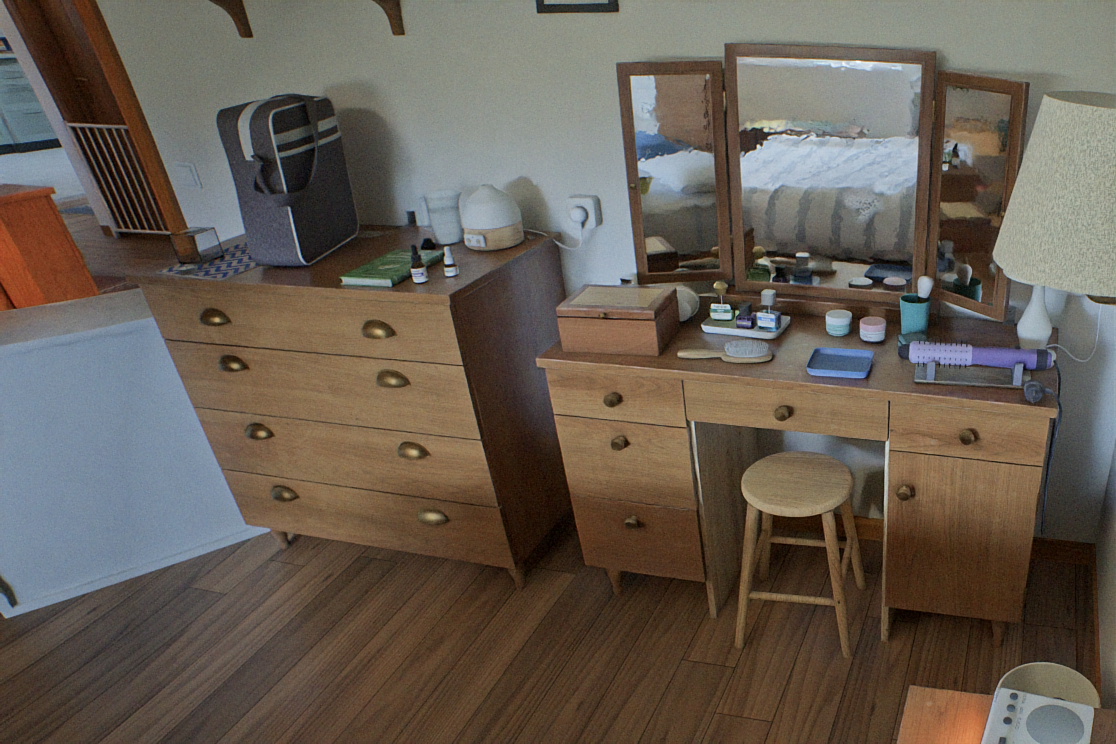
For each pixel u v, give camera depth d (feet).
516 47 6.510
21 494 6.578
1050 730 3.914
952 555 6.735
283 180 5.971
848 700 6.811
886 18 6.098
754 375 6.106
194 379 6.708
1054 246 2.097
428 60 6.638
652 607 7.625
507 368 6.851
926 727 4.165
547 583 7.810
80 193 20.529
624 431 6.521
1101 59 6.057
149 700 6.146
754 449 8.143
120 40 6.832
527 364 7.151
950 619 7.718
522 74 6.628
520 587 7.685
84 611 6.949
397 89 6.803
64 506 6.829
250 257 6.577
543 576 7.894
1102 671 6.764
